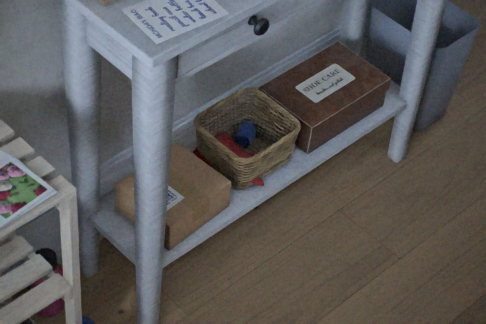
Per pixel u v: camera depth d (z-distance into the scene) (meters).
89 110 2.212
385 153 2.909
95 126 2.256
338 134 2.650
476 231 2.748
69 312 2.195
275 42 2.728
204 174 2.428
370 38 2.899
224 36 2.047
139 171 2.133
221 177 2.426
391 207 2.782
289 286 2.590
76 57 2.107
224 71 2.644
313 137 2.564
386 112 2.717
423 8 2.560
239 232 2.690
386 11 2.935
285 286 2.589
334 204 2.774
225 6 1.978
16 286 2.113
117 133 2.485
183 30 1.924
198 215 2.386
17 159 1.990
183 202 2.369
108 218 2.423
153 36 1.908
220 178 2.424
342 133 2.656
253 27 2.096
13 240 2.187
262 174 2.521
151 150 2.064
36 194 1.935
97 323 2.480
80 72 2.126
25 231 2.418
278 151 2.495
